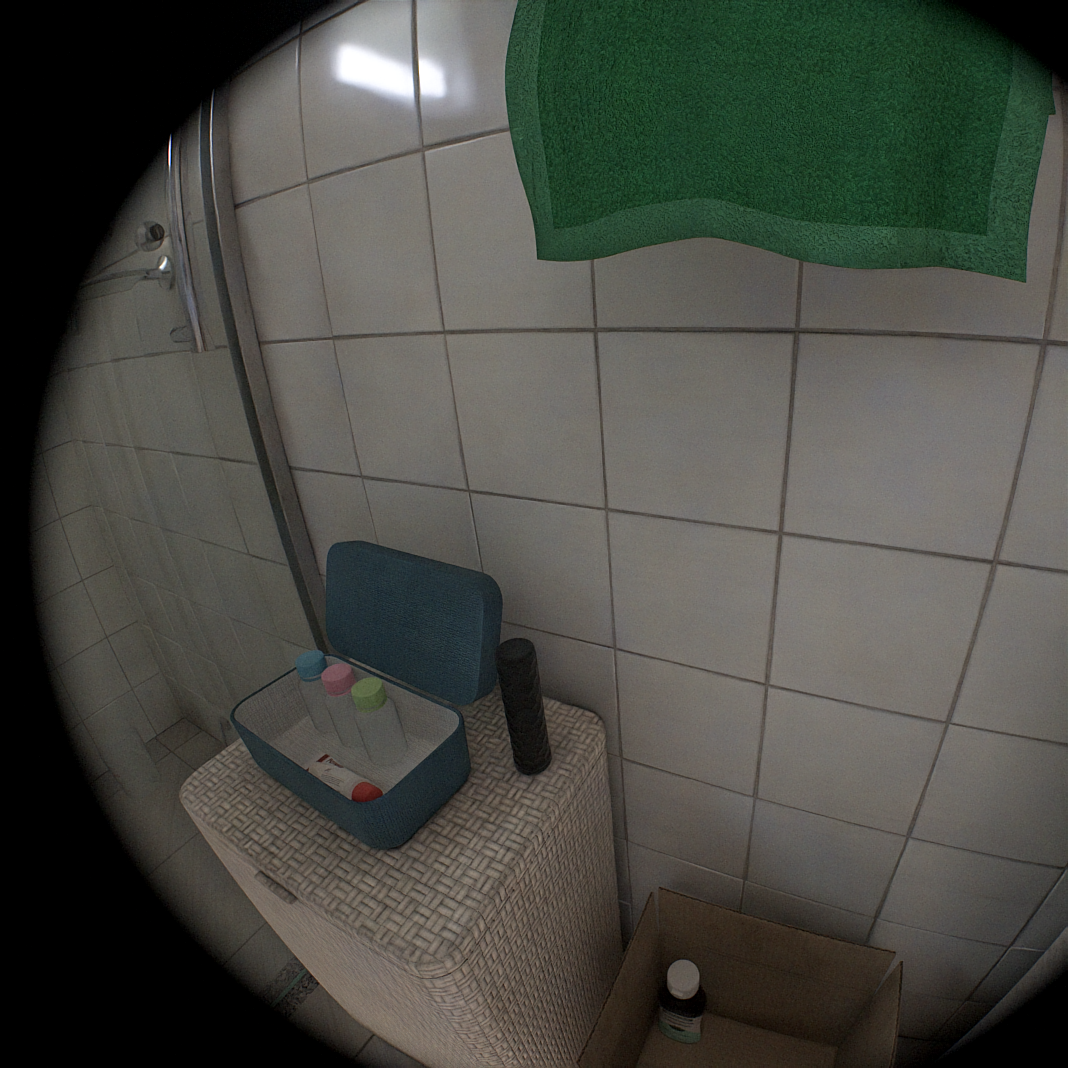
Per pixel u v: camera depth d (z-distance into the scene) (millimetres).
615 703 562
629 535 472
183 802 429
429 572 472
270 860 384
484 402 477
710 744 532
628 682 542
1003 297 299
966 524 359
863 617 415
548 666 580
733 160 249
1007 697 393
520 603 559
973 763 426
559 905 480
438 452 522
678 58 245
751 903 612
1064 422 311
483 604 448
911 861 493
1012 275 228
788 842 545
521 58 269
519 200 391
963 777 434
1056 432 315
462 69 365
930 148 230
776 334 360
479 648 452
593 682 562
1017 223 218
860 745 463
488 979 373
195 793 438
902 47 203
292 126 441
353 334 507
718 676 494
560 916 486
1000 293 299
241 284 533
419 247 441
